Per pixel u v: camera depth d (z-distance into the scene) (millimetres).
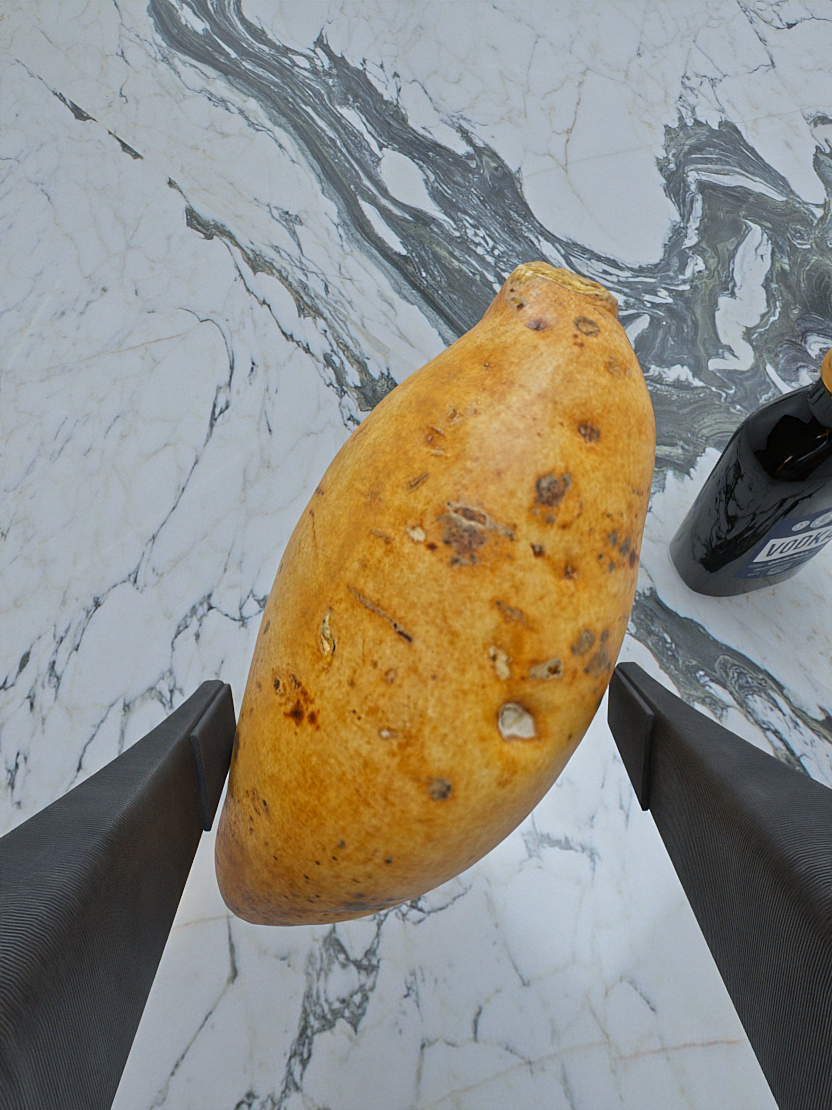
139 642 336
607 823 297
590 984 271
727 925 82
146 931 85
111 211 473
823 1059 63
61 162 497
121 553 357
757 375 404
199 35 566
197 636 337
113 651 334
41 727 318
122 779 90
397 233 460
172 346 419
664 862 290
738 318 423
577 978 272
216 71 543
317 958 276
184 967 275
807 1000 65
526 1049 262
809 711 317
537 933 279
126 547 359
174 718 108
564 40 557
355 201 474
